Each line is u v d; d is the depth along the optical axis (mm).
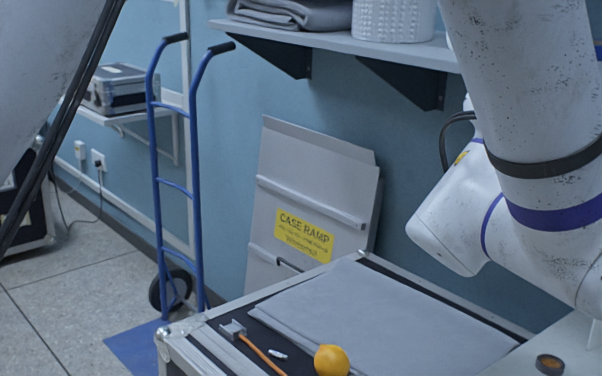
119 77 2235
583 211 528
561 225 540
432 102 1449
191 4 2193
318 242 1829
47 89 444
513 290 1411
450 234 694
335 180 1745
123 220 3148
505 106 480
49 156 402
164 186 2692
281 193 1911
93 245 3097
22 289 2699
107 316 2506
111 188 3176
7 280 2770
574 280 569
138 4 2501
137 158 2845
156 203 2261
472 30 449
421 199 1564
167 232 2754
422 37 1233
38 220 2916
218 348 1220
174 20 2309
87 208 3495
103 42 394
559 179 509
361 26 1250
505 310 1441
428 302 1323
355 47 1203
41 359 2244
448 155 1467
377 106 1609
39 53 422
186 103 2348
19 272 2838
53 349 2300
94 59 395
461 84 1395
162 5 2353
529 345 833
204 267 2571
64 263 2921
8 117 431
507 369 785
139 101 2277
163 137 2594
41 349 2299
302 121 1861
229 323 1303
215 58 2152
